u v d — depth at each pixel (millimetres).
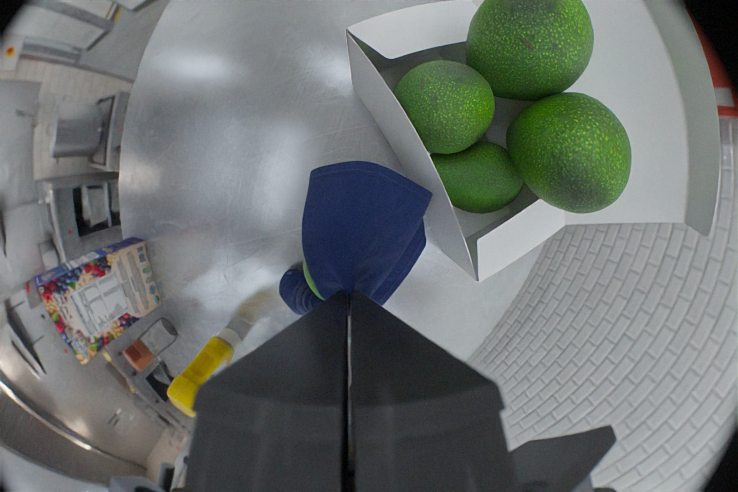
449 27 52
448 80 57
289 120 145
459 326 226
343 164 100
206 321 253
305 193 173
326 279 105
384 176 98
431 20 51
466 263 124
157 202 177
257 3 76
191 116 136
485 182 104
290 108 140
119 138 498
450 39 56
